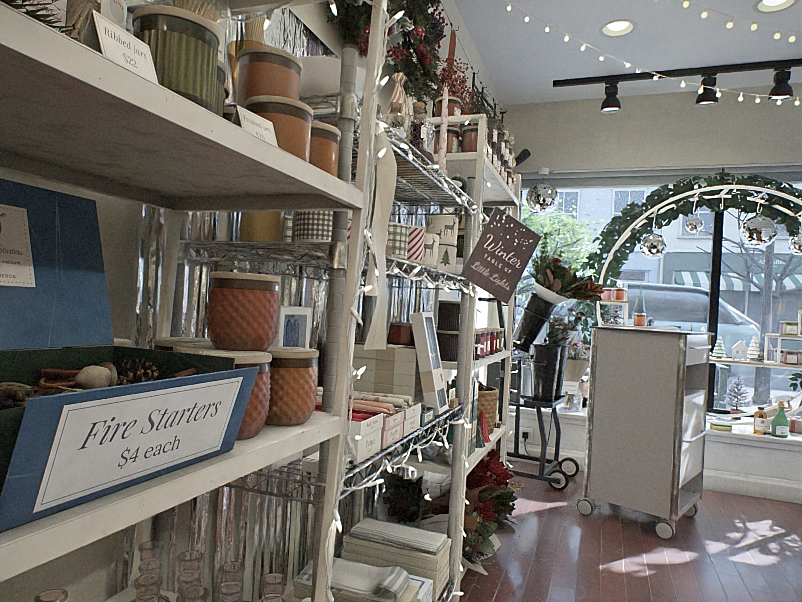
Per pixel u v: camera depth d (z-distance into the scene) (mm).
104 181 802
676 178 3696
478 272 1496
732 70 3211
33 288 566
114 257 921
